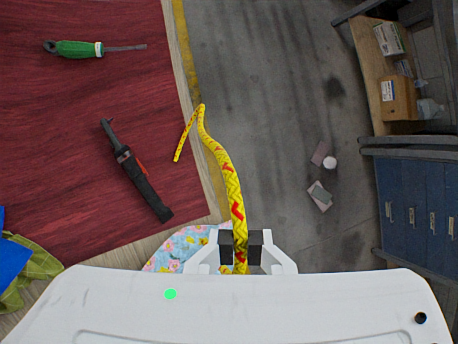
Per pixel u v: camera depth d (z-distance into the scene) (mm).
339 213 1785
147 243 534
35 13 344
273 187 1529
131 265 524
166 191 532
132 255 522
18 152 369
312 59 1474
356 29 1369
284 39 1368
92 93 415
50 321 77
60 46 348
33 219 401
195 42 1160
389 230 1748
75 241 454
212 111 1289
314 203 1677
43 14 348
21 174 377
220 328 95
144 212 518
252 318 101
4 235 378
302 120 1527
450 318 2129
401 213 1596
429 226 1411
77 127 416
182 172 540
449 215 1255
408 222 1562
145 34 433
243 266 170
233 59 1272
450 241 1291
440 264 1400
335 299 112
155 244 543
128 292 101
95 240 476
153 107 483
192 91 1220
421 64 1631
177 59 482
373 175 1866
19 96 354
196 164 552
